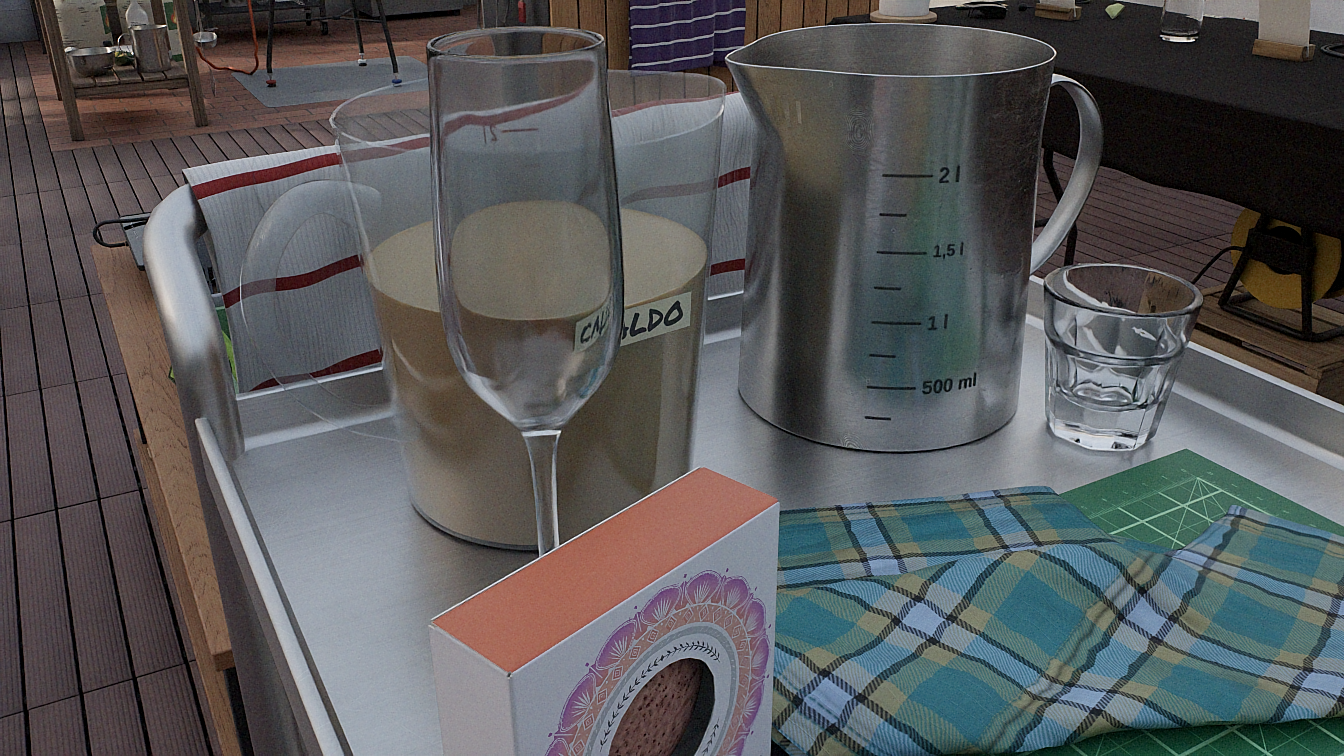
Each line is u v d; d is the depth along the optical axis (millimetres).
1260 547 476
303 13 7823
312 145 4746
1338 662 399
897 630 408
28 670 1815
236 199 598
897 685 378
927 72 615
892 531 493
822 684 379
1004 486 532
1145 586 428
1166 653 409
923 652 399
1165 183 2023
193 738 1676
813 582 458
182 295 544
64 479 2344
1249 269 2438
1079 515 497
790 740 371
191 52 4935
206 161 4540
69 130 4866
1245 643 416
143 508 2243
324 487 538
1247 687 387
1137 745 379
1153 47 2353
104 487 2314
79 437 2504
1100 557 428
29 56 6650
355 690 412
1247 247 2397
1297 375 2272
